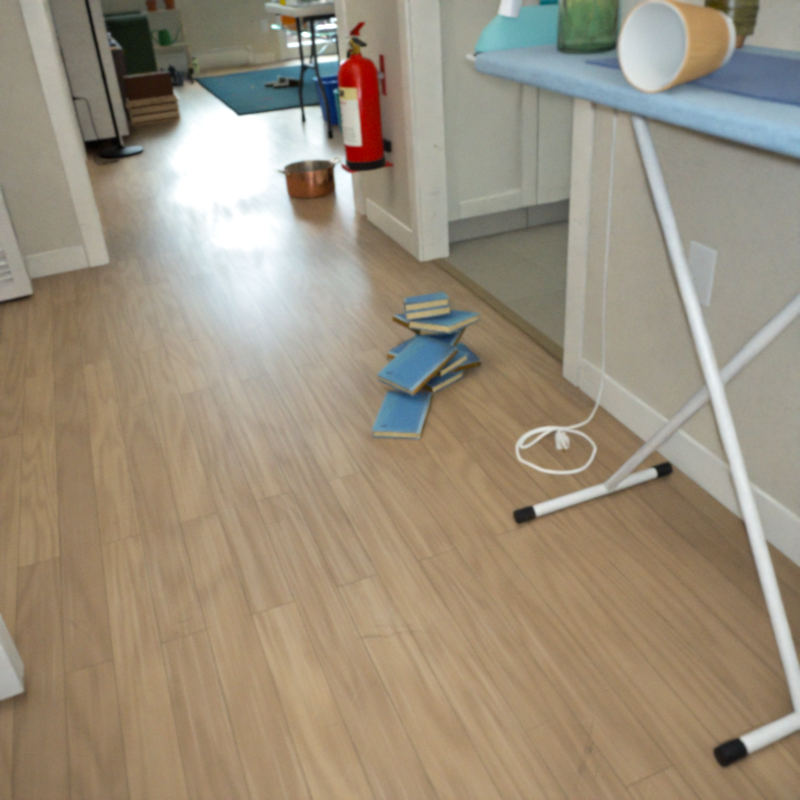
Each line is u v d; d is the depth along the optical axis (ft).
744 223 4.588
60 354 8.046
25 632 4.740
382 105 9.628
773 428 4.777
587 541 5.129
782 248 4.367
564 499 5.393
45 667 4.494
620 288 5.923
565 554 5.038
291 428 6.543
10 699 4.309
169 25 24.959
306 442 6.348
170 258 10.315
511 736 3.928
